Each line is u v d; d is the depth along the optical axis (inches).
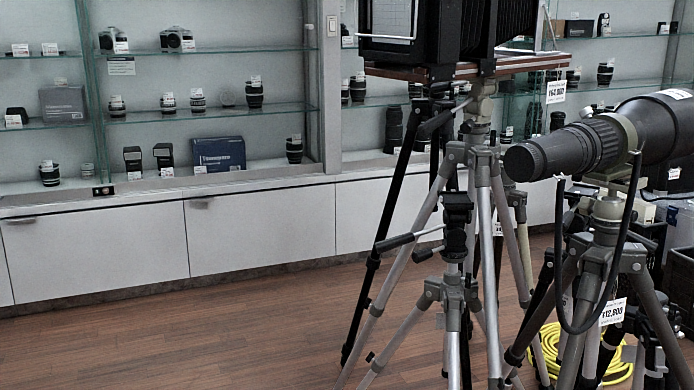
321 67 101.96
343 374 72.89
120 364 84.03
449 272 56.71
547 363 81.89
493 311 55.79
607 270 43.73
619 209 43.94
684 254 91.54
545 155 36.33
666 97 44.33
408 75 49.29
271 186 103.08
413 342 88.71
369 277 77.85
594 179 44.19
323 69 101.09
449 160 59.44
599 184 43.92
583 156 38.26
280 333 91.23
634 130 41.07
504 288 104.84
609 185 43.34
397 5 48.42
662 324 46.65
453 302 55.26
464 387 70.76
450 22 46.63
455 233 54.60
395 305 99.23
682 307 89.79
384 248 55.75
